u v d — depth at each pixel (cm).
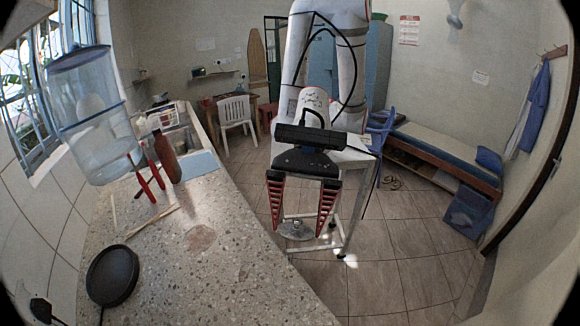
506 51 83.6
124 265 28.7
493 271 60.9
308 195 177.8
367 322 75.6
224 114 223.3
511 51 78.3
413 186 176.3
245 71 283.4
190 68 230.8
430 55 165.2
